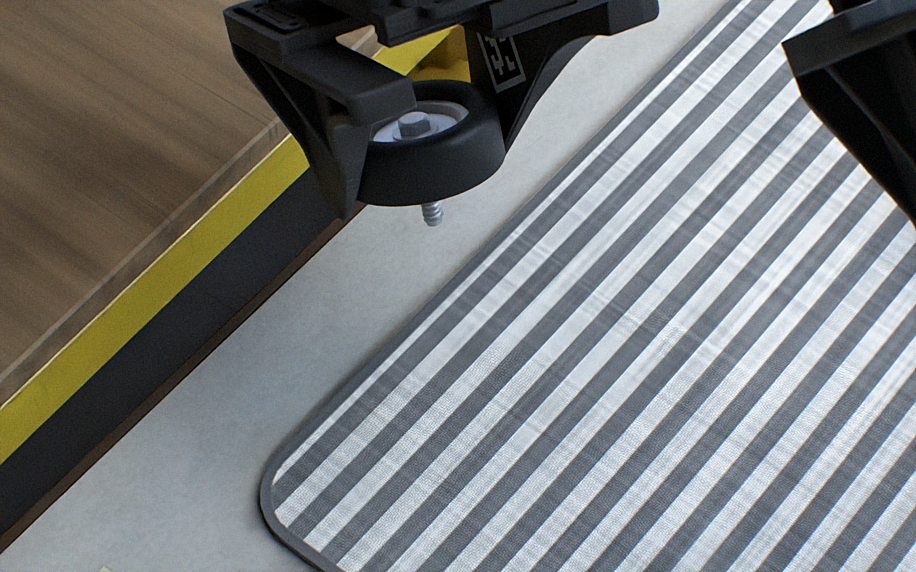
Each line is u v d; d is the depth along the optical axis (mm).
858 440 728
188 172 759
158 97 782
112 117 775
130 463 725
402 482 716
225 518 712
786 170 803
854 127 520
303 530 704
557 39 636
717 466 721
